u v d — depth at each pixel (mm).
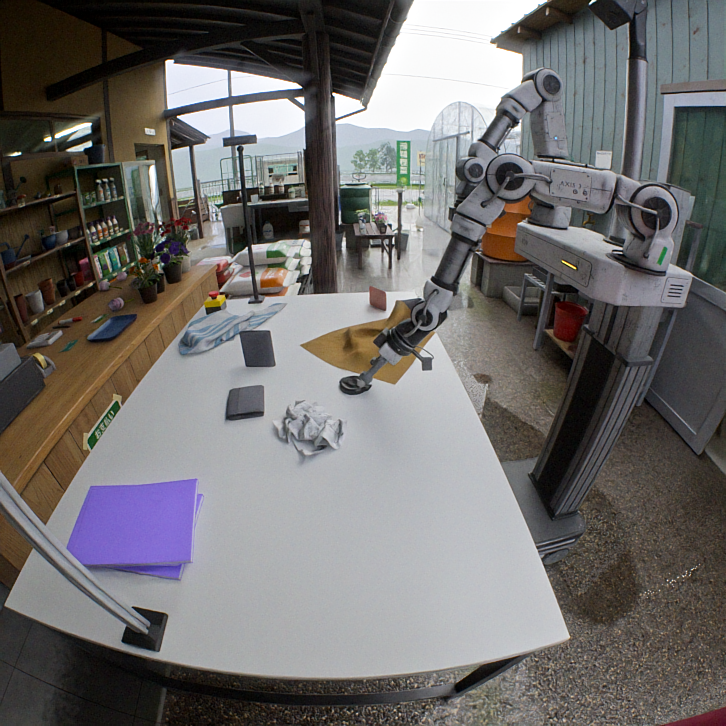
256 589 427
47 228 2475
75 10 1841
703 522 1111
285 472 629
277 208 5565
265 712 716
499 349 2642
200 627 365
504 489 576
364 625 385
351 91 4564
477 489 582
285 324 1187
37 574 371
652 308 675
